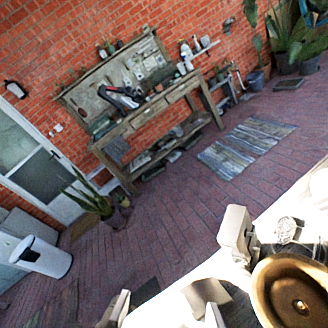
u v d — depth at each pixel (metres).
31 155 1.961
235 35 2.205
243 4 1.926
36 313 1.538
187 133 2.095
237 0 2.013
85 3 1.535
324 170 0.301
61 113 1.896
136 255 1.444
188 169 1.946
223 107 2.527
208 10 1.948
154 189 2.027
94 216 2.326
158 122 2.396
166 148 2.109
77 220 2.537
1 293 2.179
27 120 1.786
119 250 1.596
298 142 1.332
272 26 1.969
